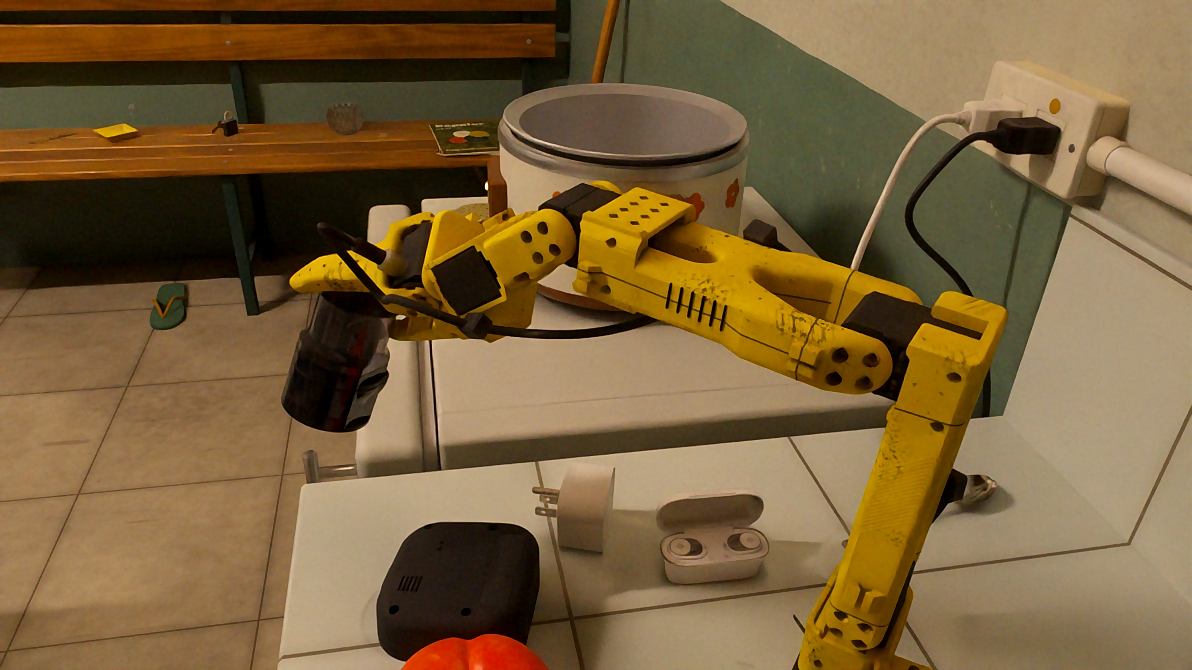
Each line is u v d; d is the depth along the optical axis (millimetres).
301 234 2768
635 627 521
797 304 354
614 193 381
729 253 353
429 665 406
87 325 2367
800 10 1069
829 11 996
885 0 878
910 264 867
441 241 411
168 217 2656
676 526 564
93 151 2266
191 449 1933
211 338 2335
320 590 536
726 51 1328
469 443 673
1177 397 552
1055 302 654
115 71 2422
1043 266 681
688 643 513
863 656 365
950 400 296
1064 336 647
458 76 2617
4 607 1539
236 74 2439
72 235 2626
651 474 644
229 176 2238
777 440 686
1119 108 586
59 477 1837
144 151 2281
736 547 551
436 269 390
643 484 634
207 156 2274
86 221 2613
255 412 2060
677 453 667
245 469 1883
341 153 2326
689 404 723
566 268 812
